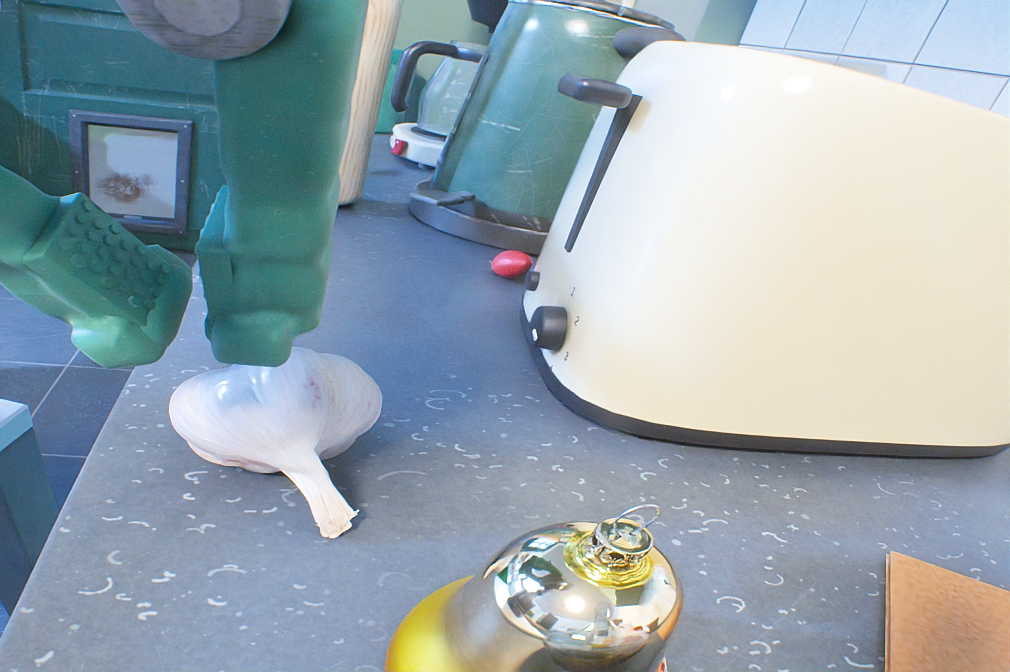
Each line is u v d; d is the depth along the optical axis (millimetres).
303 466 192
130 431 221
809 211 211
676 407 263
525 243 480
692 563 216
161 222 2290
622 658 121
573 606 120
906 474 297
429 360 311
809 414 271
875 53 697
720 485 262
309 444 191
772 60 196
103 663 141
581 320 272
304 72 78
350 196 501
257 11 67
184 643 151
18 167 2033
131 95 1965
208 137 2099
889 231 217
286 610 168
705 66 214
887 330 246
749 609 199
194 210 2262
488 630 128
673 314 241
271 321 132
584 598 121
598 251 264
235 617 162
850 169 202
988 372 270
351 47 77
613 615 120
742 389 257
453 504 222
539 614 121
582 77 239
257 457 192
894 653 186
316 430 191
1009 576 236
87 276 120
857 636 195
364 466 231
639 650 121
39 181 2080
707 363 250
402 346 319
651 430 271
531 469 249
